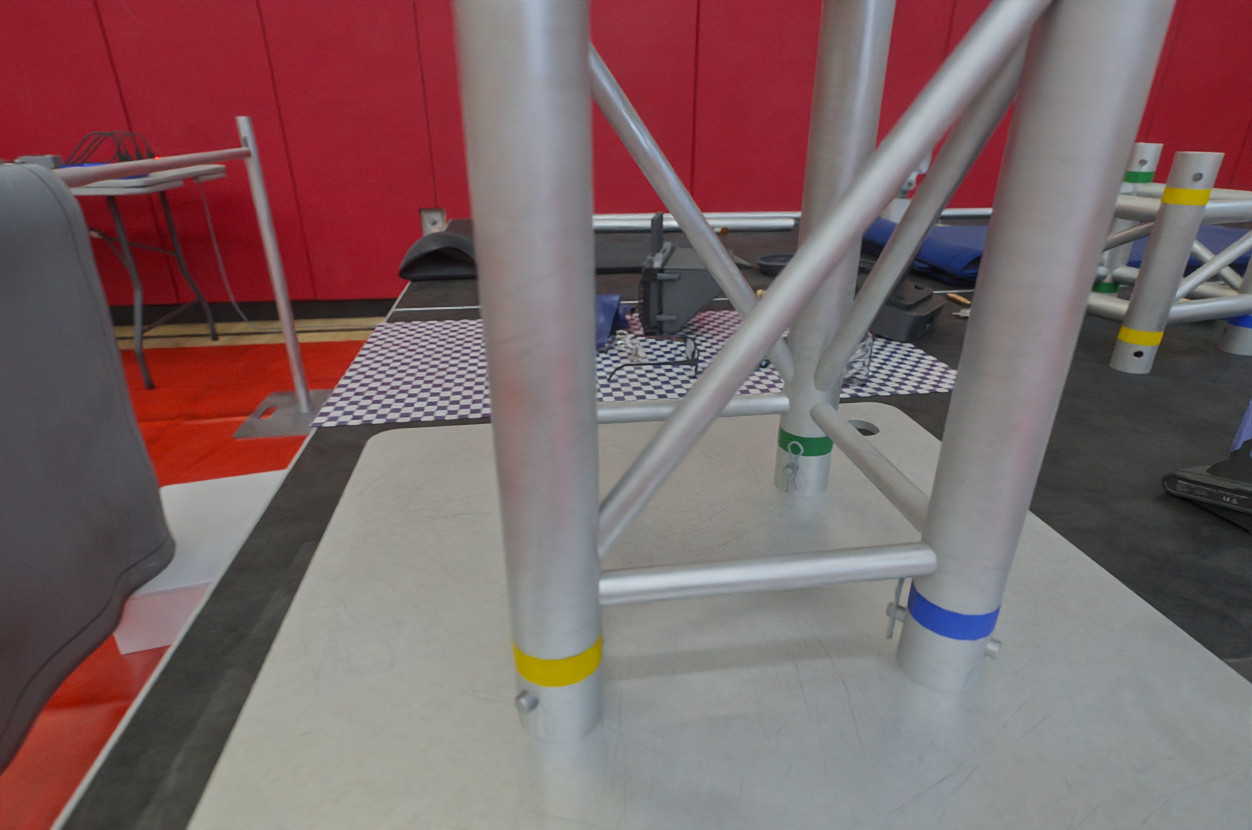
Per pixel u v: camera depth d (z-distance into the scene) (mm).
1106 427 804
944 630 402
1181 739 389
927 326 1142
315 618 477
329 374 2700
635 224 2093
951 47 3304
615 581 367
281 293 2173
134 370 2727
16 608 977
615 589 365
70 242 1123
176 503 1554
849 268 547
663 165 507
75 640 1084
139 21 2774
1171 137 3670
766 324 315
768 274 1550
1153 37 273
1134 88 280
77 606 1088
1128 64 275
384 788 357
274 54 2892
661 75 3157
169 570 1327
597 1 2995
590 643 365
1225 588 530
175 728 403
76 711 1178
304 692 416
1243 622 495
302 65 2924
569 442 308
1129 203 949
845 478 666
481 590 506
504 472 320
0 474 954
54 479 1047
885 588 512
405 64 2981
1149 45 274
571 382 298
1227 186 3842
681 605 492
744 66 3196
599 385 915
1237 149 3758
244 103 2948
